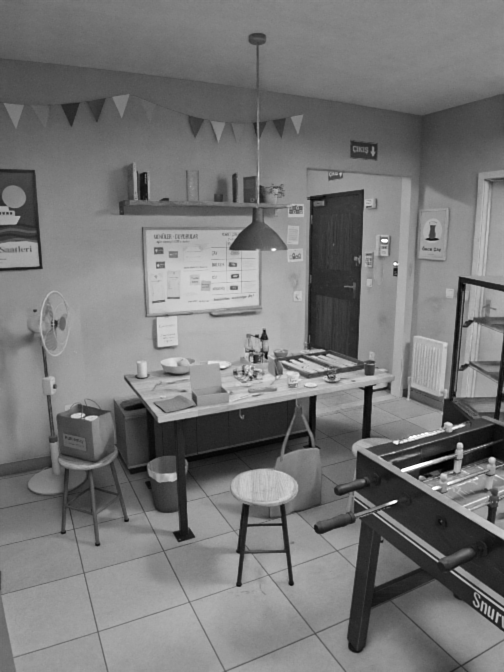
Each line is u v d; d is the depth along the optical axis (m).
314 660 1.778
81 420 2.405
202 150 3.429
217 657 1.797
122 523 2.683
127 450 3.176
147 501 2.915
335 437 3.845
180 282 3.530
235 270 3.710
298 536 2.564
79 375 3.336
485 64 2.920
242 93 3.480
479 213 3.827
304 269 4.002
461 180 3.963
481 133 3.735
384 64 2.977
